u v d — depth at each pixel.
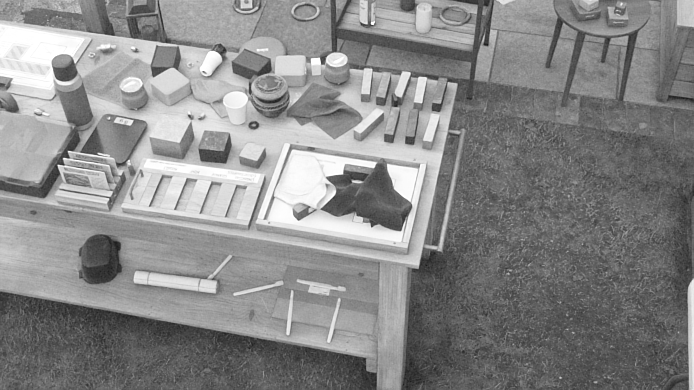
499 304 3.704
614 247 3.881
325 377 3.500
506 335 3.613
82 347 3.592
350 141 3.099
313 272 3.500
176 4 4.940
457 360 3.542
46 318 3.672
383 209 2.830
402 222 2.855
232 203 2.919
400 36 4.385
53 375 3.514
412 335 3.614
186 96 3.244
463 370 3.513
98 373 3.518
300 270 3.506
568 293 3.735
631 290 3.742
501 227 3.954
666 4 4.647
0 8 4.926
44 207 3.018
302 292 3.442
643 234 3.922
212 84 3.261
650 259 3.838
